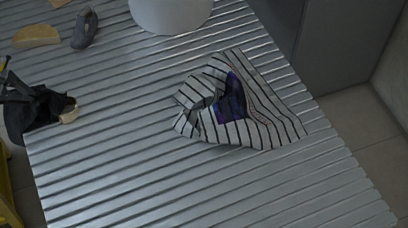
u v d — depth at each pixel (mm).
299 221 1180
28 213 1925
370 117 2196
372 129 2160
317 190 1213
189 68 1425
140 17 1470
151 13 1424
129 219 1178
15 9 1552
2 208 1695
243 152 1271
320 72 2077
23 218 1913
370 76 2271
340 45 1969
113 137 1299
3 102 1228
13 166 2039
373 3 1827
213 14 1549
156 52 1461
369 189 1229
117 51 1459
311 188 1215
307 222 1166
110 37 1490
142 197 1197
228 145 1282
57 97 1283
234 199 1197
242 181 1224
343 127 2164
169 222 1162
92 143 1282
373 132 2151
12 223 1801
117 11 1552
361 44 2022
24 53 1451
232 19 1539
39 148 1271
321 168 1261
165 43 1478
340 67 2106
